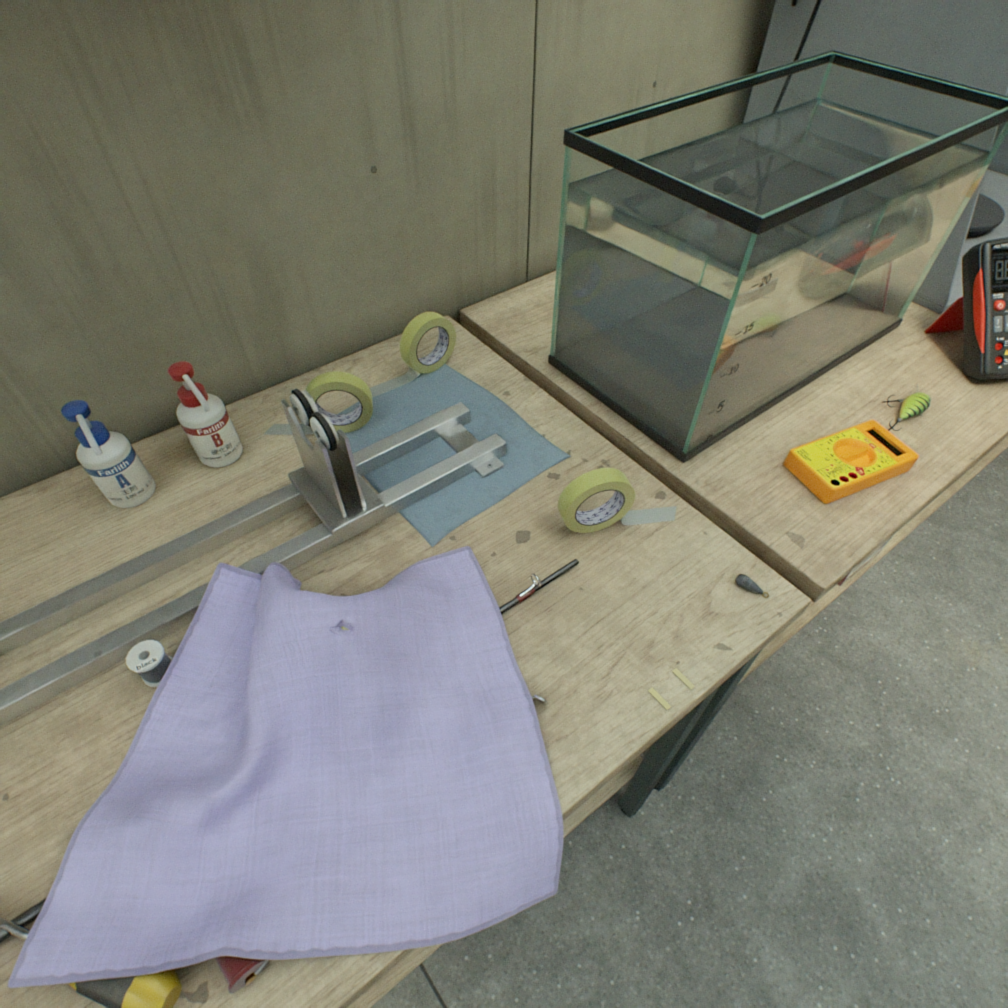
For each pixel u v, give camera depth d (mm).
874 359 842
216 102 581
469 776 487
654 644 567
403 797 481
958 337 875
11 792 483
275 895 431
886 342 867
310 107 633
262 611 512
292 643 497
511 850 457
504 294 943
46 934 404
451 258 857
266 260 702
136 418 724
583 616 586
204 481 695
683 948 1077
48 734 512
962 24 742
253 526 646
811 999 1033
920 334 879
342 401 783
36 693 518
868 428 720
